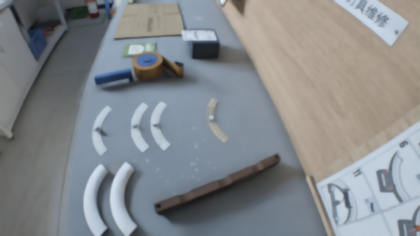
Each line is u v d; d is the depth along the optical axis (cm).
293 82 53.6
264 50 68.0
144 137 51.9
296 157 53.9
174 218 40.2
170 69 67.8
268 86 68.3
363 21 28.5
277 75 61.6
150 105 58.9
